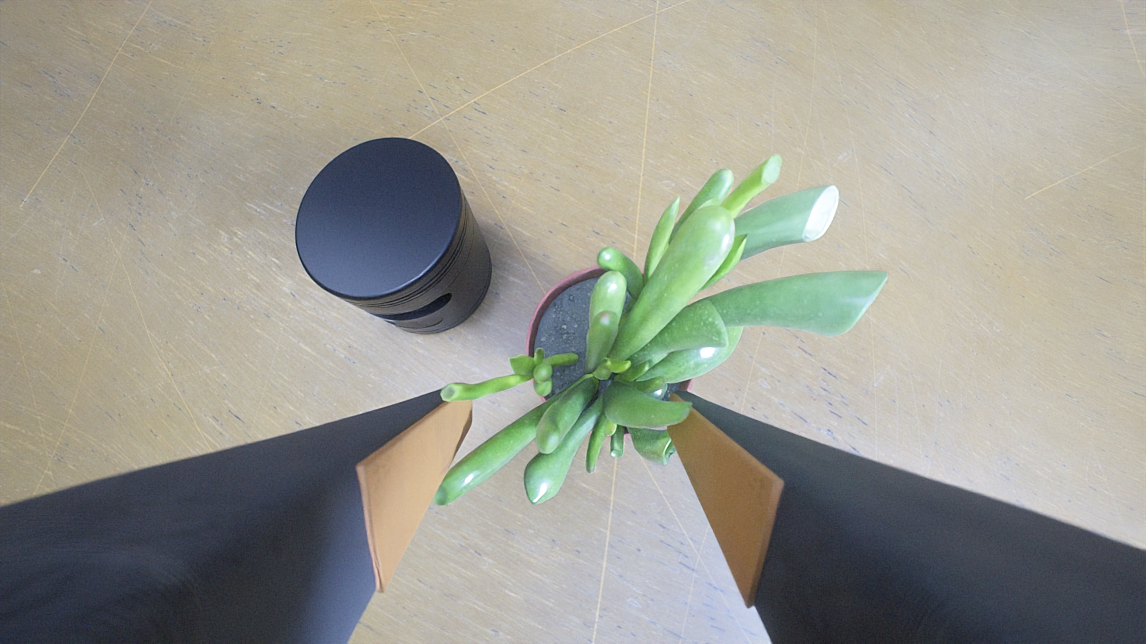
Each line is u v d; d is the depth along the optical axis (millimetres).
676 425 89
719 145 212
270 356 184
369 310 140
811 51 231
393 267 125
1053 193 216
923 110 226
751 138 213
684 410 67
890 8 248
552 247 198
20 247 194
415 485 61
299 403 180
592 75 220
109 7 237
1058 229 210
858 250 201
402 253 126
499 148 209
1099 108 232
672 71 222
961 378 188
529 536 171
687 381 135
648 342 92
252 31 231
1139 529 172
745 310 85
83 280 191
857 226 204
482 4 232
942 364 189
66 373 179
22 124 213
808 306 74
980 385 187
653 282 75
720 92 220
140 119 216
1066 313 197
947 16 249
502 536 171
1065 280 202
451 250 130
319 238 127
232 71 223
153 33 233
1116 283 202
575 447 121
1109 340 194
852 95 224
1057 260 205
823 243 201
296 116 213
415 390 183
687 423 81
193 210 201
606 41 226
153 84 222
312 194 130
